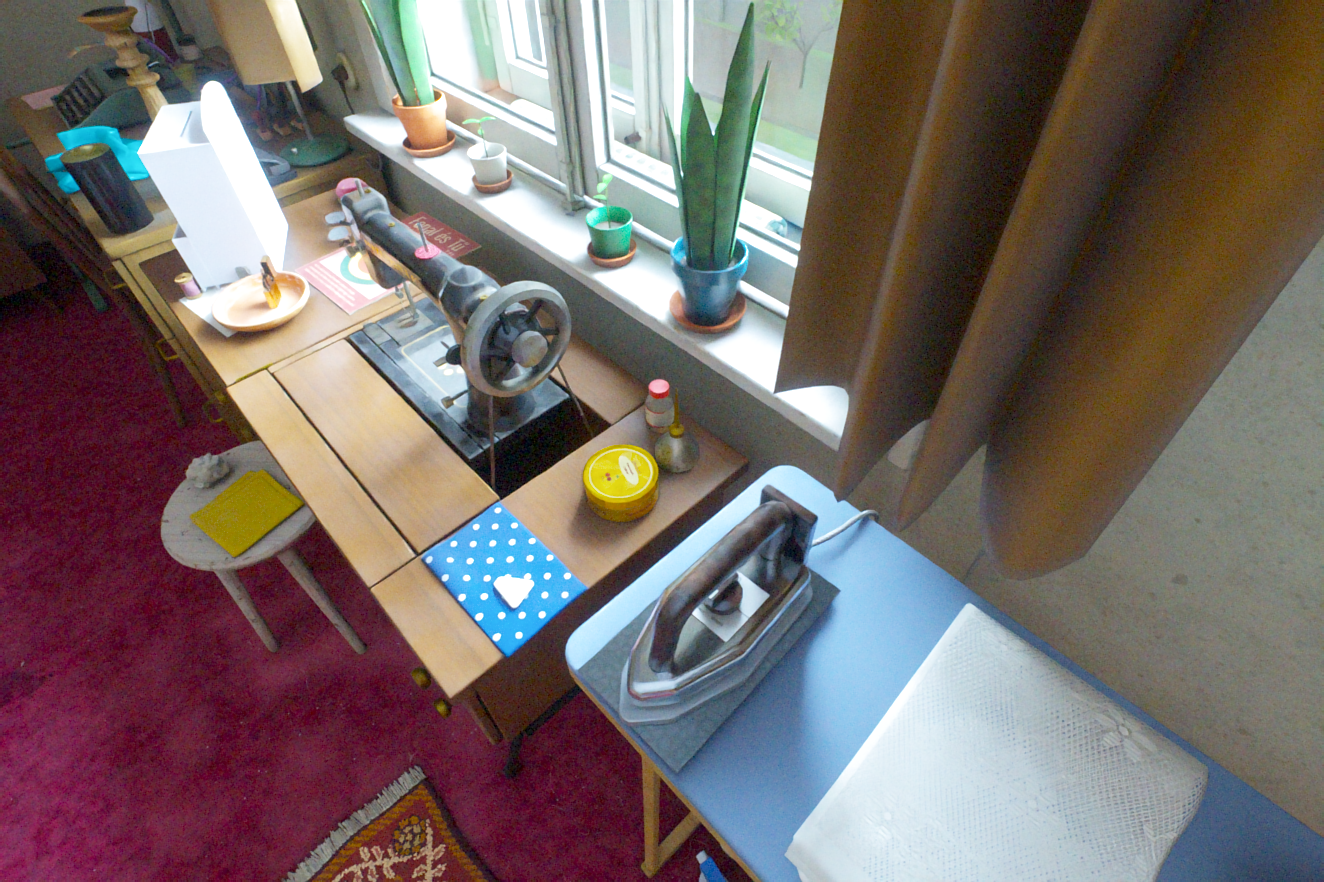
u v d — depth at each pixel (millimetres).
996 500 506
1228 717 718
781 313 965
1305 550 573
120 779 1365
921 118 451
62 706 1469
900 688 617
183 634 1583
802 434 1015
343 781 1360
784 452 1075
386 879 1238
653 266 1050
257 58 1186
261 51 1180
